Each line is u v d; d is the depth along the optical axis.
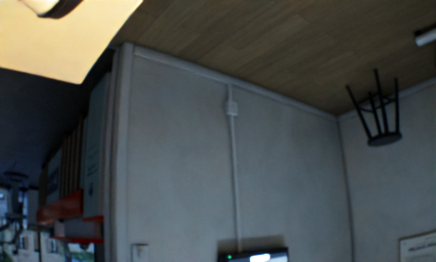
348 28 1.687
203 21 1.616
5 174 4.852
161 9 1.500
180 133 1.810
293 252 2.116
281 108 2.486
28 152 3.716
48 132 3.047
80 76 0.374
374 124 2.699
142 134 1.653
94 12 0.266
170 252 1.549
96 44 0.314
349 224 2.690
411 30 1.651
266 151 2.227
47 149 3.617
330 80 2.312
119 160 1.515
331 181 2.667
